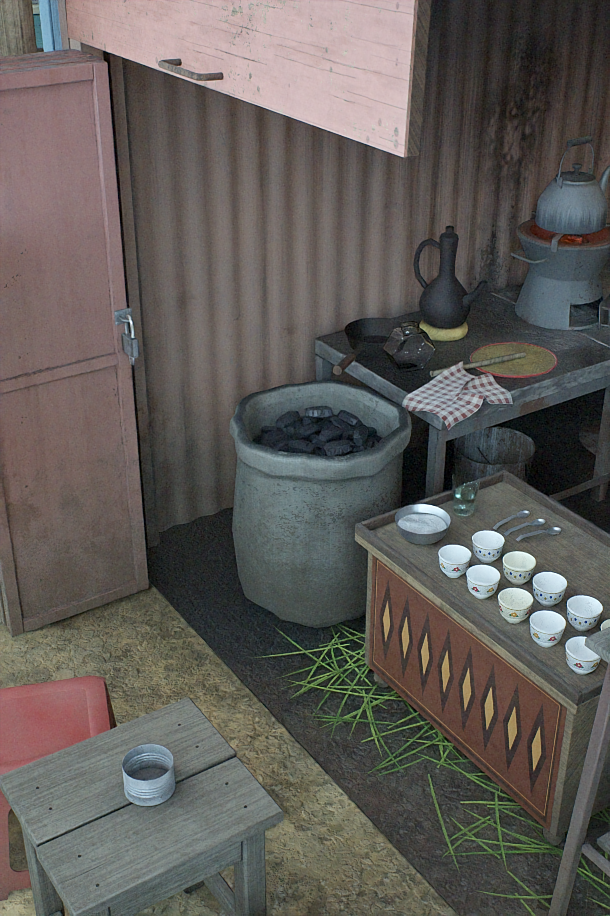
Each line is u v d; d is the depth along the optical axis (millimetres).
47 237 2277
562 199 2959
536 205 3302
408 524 2298
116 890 1555
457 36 2897
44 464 2489
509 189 3212
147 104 2521
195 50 1887
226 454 3048
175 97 2549
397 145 1506
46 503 2532
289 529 2512
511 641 1987
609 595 2140
